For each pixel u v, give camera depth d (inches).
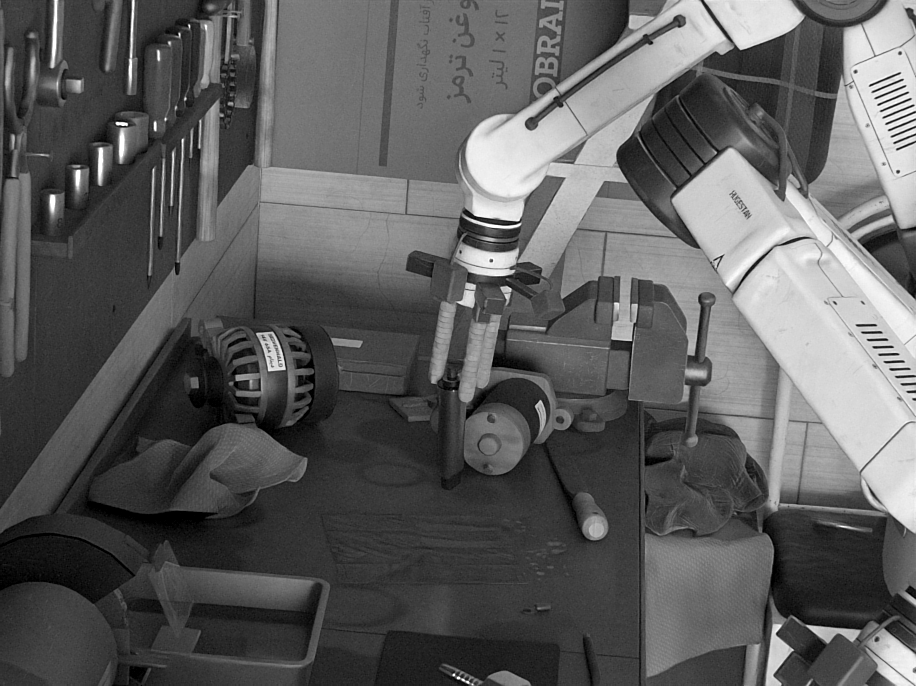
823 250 68.16
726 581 137.69
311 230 152.97
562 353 116.43
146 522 99.53
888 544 87.42
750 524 141.07
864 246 144.18
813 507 149.56
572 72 148.40
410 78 149.27
